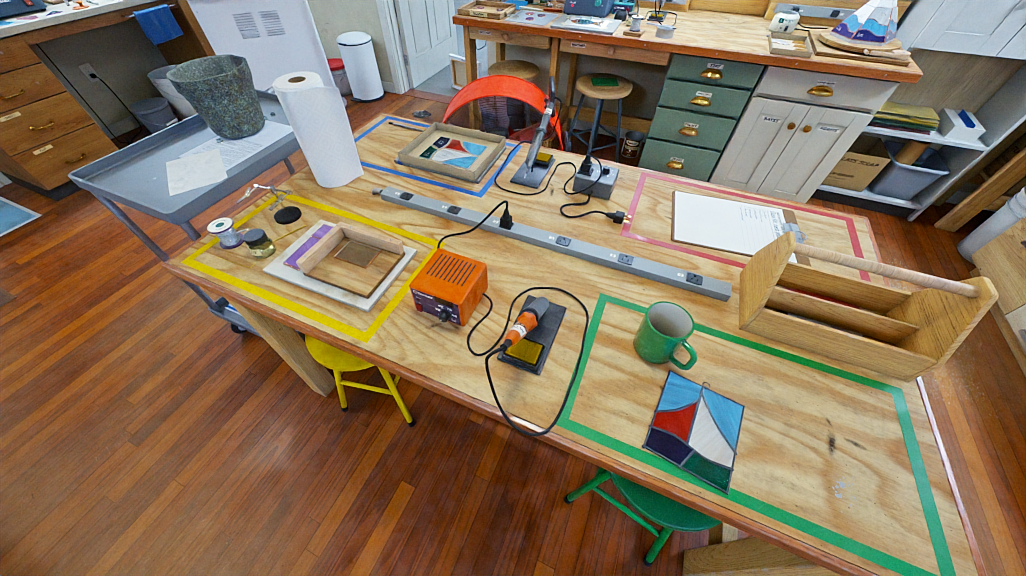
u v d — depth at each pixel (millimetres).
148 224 2172
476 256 884
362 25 3057
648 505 815
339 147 1013
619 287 818
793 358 698
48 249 2035
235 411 1427
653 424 614
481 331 743
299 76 913
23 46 1977
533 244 908
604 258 847
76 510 1211
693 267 856
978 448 1321
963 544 508
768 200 1023
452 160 1133
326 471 1284
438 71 3699
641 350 686
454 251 896
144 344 1628
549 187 1070
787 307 753
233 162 1113
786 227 938
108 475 1280
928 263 1926
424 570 1103
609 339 729
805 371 681
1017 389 1467
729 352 708
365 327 751
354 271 822
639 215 983
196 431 1377
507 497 1228
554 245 880
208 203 979
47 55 2446
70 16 2080
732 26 1894
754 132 1913
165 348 1614
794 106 1762
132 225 1171
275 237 934
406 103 3243
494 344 717
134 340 1642
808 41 1665
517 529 1169
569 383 668
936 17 1565
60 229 2147
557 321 747
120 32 2727
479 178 1080
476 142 1212
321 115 927
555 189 1063
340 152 1023
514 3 2204
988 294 570
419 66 3403
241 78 1098
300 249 878
